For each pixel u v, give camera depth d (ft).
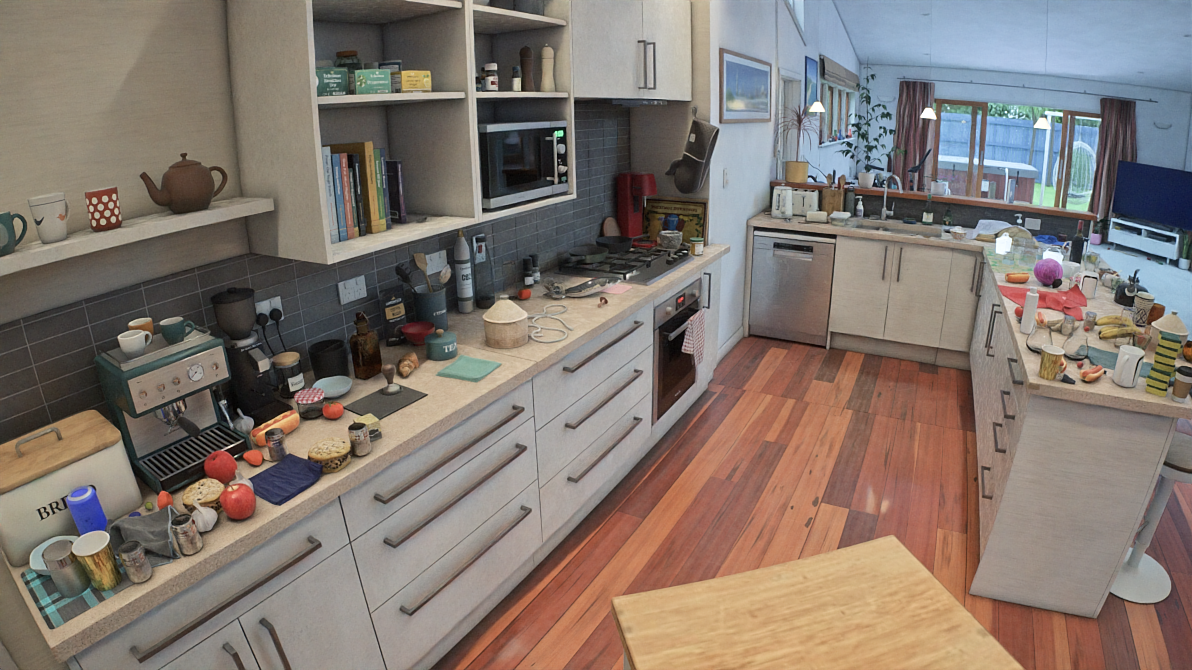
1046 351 5.458
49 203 3.493
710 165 11.291
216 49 4.848
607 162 11.291
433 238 7.749
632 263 10.420
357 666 4.803
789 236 14.009
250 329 5.218
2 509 2.957
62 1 3.572
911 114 30.016
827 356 13.912
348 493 4.585
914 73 29.539
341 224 5.487
